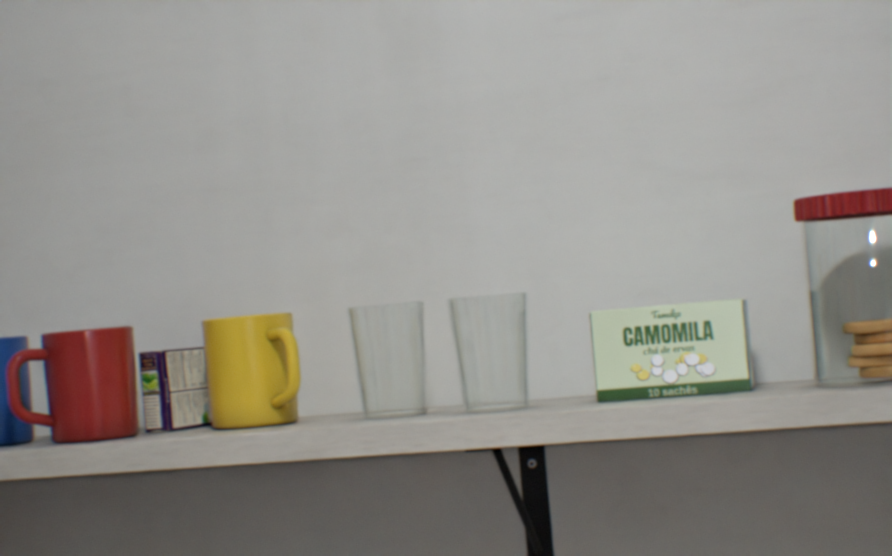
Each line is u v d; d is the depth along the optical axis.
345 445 1.546
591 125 1.715
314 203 1.785
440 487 1.754
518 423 1.508
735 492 1.682
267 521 1.799
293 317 1.791
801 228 1.665
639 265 1.704
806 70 1.664
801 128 1.665
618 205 1.709
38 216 1.861
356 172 1.774
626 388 1.571
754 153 1.676
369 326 1.771
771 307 1.673
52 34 1.856
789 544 1.669
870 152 1.650
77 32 1.849
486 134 1.741
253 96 1.801
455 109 1.748
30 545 1.865
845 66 1.655
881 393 1.433
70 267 1.852
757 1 1.675
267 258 1.798
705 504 1.689
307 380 1.788
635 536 1.706
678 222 1.694
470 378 1.746
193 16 1.817
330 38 1.780
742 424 1.461
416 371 1.759
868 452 1.651
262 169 1.799
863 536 1.653
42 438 1.797
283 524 1.795
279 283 1.795
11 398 1.643
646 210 1.702
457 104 1.748
